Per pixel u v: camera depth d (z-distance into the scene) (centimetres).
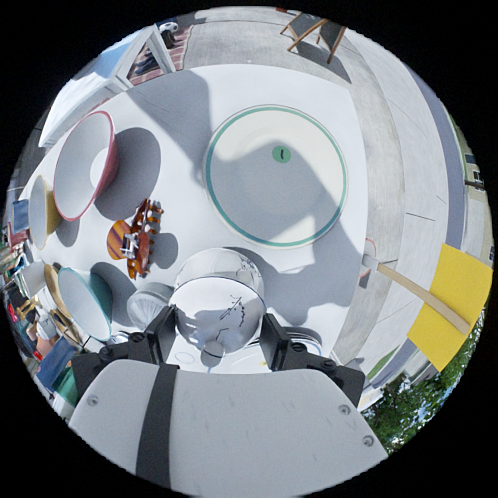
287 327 24.1
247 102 13.0
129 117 11.1
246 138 13.6
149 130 12.7
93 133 8.2
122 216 15.9
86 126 6.4
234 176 15.0
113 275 18.2
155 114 11.9
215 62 47.7
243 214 16.2
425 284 156.4
